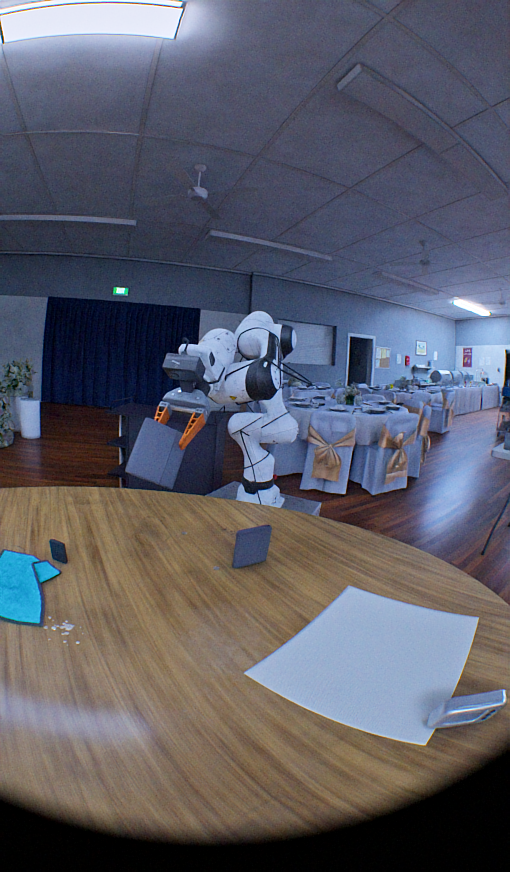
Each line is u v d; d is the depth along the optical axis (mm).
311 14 924
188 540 703
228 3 926
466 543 1276
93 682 206
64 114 1965
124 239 5411
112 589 458
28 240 5199
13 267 5785
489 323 8076
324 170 2815
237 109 2040
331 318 7827
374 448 2522
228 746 109
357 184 2941
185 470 1986
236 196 3676
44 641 262
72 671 217
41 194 3456
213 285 7052
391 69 1207
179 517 833
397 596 400
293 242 5101
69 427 4314
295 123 2133
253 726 147
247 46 1313
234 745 111
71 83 1585
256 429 1065
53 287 6064
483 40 500
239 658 299
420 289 6439
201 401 583
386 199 3118
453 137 1565
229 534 748
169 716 164
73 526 680
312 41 1168
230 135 2426
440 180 2365
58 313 6002
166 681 238
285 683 232
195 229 4883
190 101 1960
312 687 213
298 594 473
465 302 7026
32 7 660
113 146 2586
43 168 2826
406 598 384
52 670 204
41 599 366
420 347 8923
